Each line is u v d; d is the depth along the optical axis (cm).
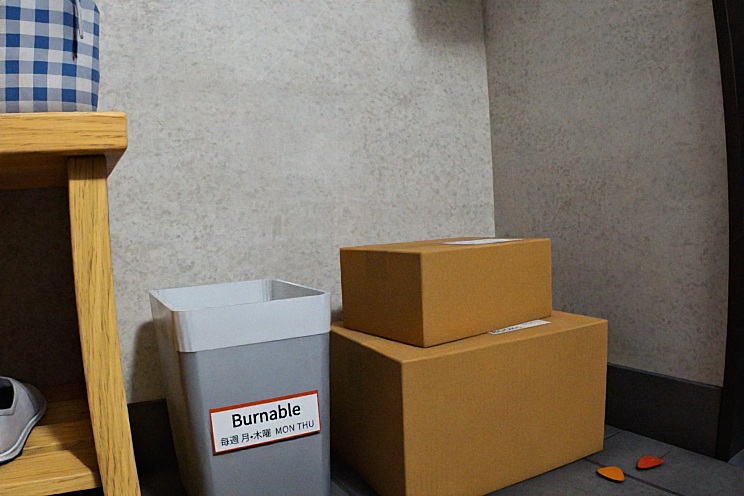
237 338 54.4
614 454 70.9
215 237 77.7
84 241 38.9
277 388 57.0
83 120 36.7
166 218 74.1
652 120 72.1
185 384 53.0
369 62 88.9
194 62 75.0
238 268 79.5
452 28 97.0
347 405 72.2
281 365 57.0
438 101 95.9
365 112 88.9
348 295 74.2
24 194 64.6
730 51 59.8
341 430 74.9
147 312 73.2
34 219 65.4
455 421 61.0
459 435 61.3
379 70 89.9
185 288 70.5
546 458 67.6
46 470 40.7
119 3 69.1
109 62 69.1
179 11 73.4
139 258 72.5
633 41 73.1
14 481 38.2
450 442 60.9
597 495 60.5
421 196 94.8
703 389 66.8
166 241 74.3
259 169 80.5
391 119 91.3
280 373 57.0
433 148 95.7
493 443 63.6
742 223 61.1
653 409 74.0
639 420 76.2
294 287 68.5
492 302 68.6
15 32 41.6
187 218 75.6
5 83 41.8
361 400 67.9
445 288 63.8
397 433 59.5
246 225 79.9
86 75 47.0
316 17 83.9
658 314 73.7
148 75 71.9
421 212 94.9
